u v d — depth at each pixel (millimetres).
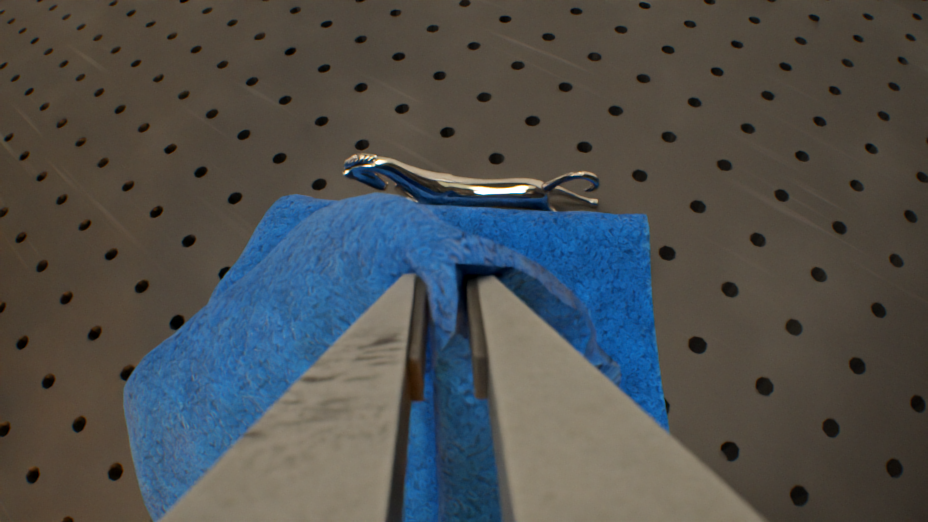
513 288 113
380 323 90
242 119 252
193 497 51
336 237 125
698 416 172
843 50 254
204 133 250
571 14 275
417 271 104
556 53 260
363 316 92
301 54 273
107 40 299
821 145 223
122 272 214
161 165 242
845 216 205
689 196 214
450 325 97
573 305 122
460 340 99
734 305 190
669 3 276
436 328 100
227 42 284
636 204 214
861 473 157
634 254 183
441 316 99
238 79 267
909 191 209
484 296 99
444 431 108
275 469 56
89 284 212
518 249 184
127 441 178
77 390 189
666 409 178
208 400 140
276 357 130
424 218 107
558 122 237
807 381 174
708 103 238
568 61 257
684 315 189
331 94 256
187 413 143
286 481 54
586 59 257
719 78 246
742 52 255
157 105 264
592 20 272
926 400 166
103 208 232
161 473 148
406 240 105
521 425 63
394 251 109
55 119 267
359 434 62
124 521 165
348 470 56
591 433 61
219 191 231
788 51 254
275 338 130
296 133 245
